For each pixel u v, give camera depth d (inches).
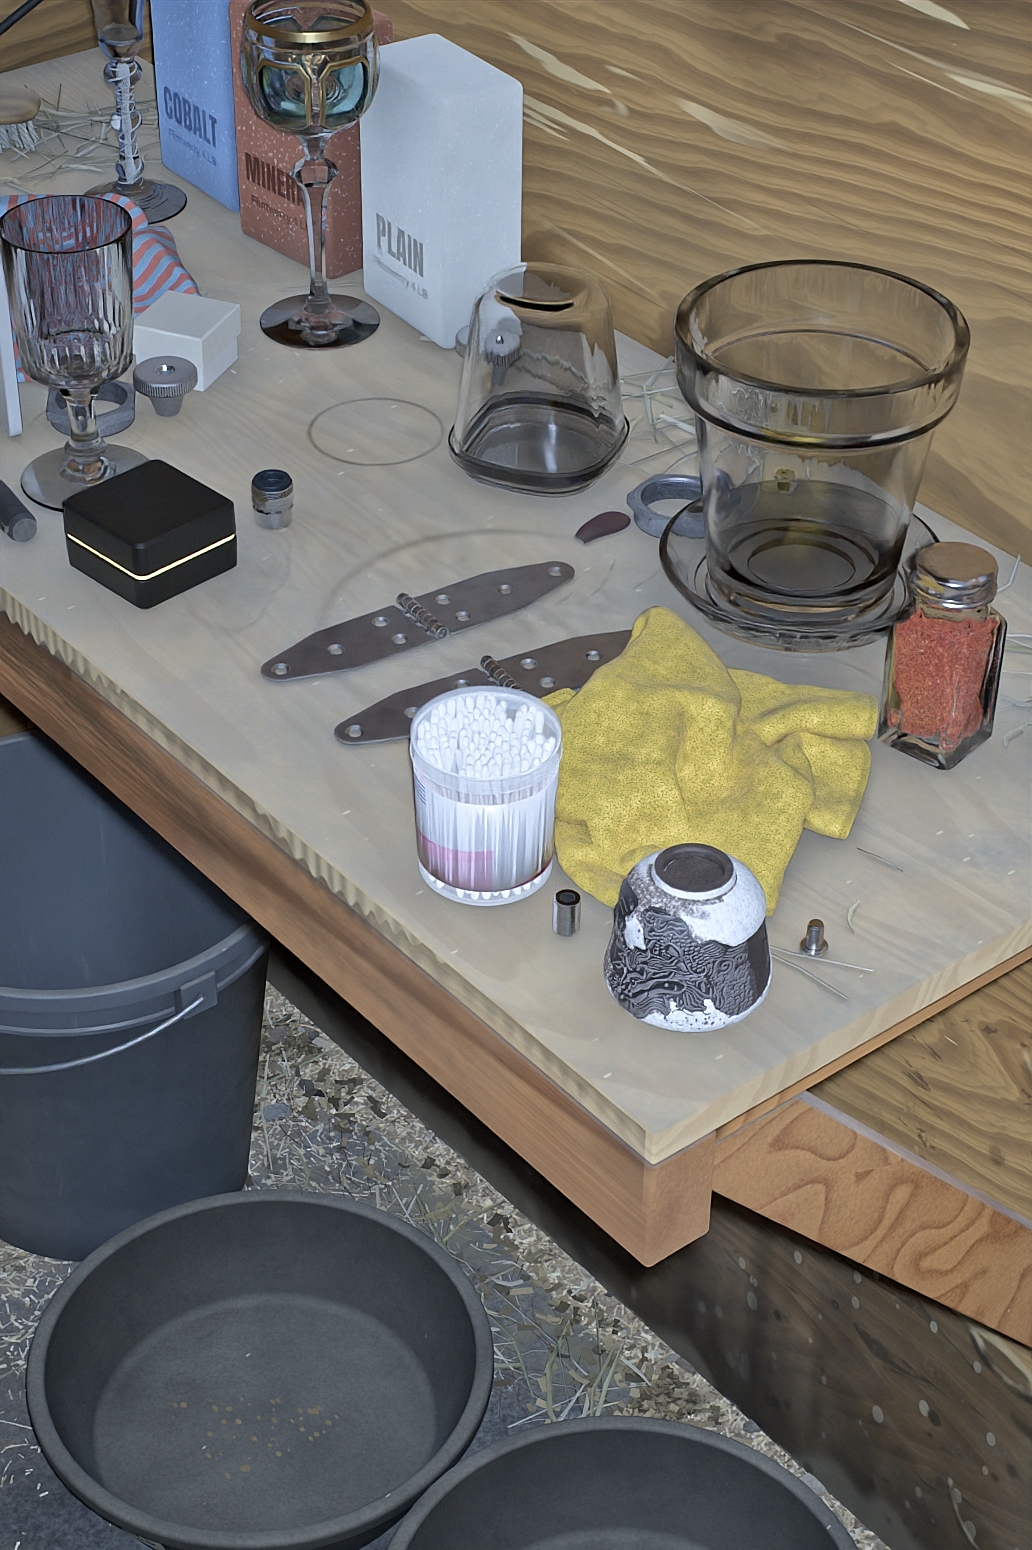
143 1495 80.85
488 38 68.24
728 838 50.98
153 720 55.06
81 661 56.80
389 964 50.83
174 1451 82.16
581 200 67.69
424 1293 84.82
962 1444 74.85
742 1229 79.82
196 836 55.55
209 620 57.68
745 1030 47.54
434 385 65.98
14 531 59.67
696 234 64.66
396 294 68.24
